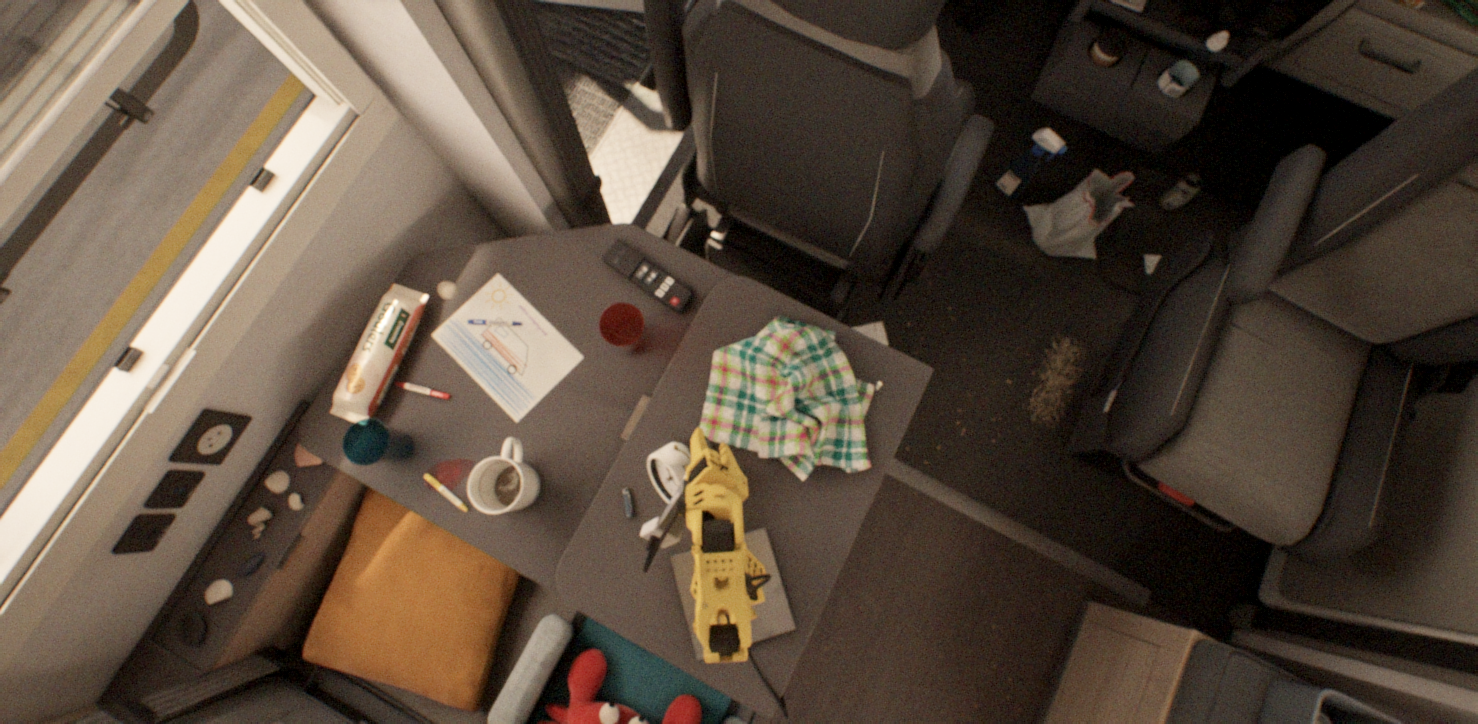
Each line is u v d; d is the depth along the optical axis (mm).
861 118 799
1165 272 1382
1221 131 1796
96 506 748
